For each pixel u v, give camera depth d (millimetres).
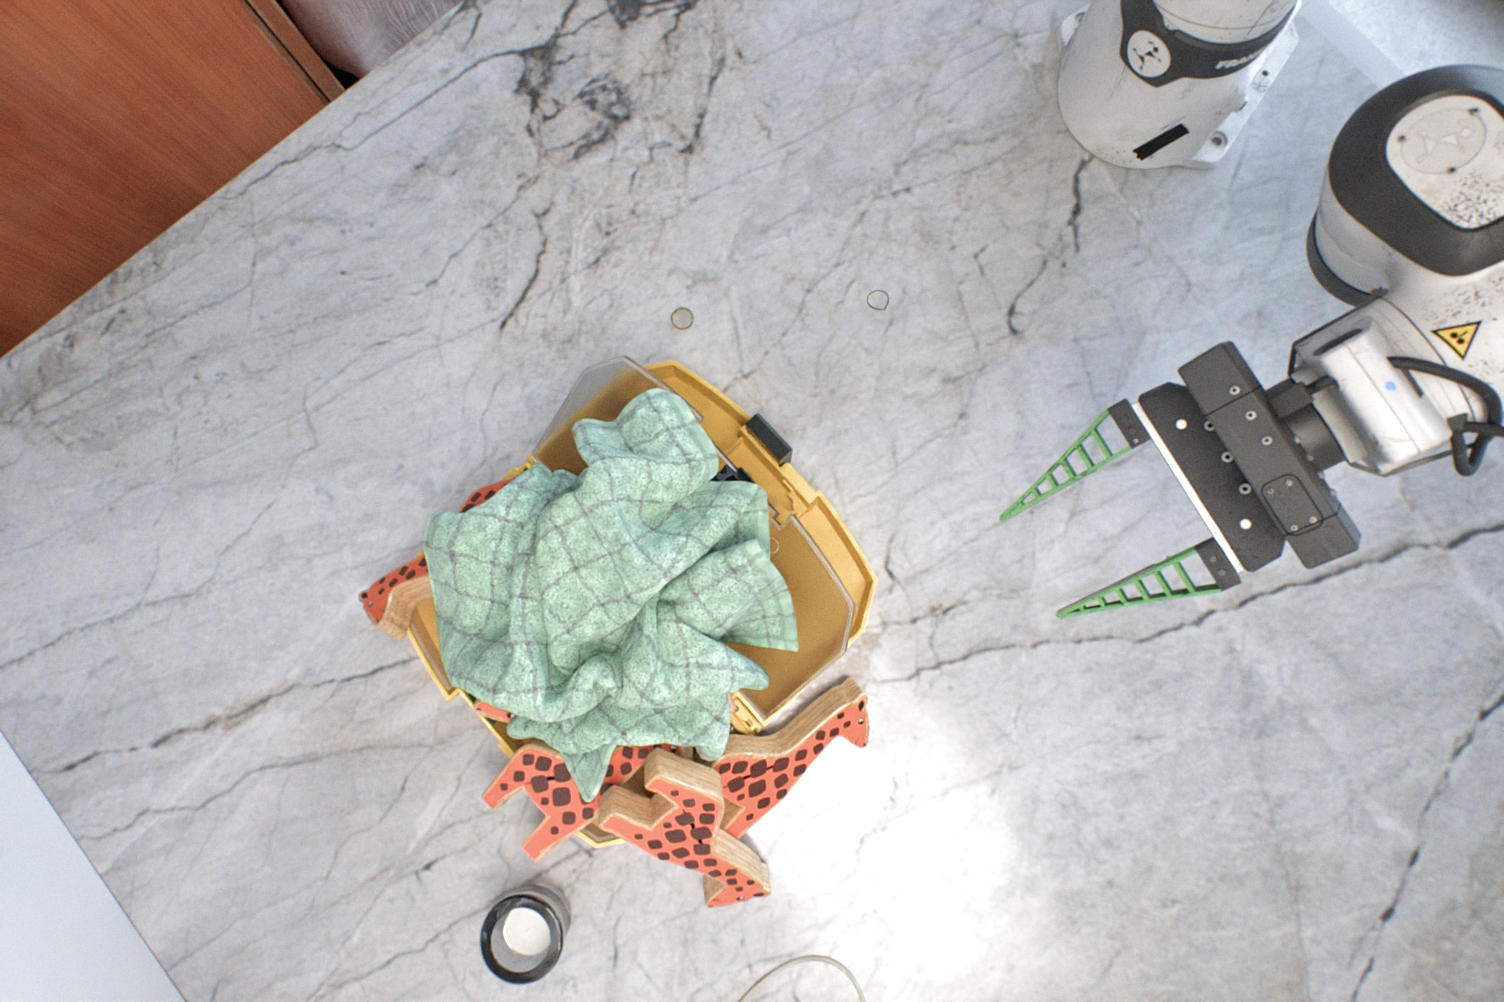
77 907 637
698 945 658
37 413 729
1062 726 677
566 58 769
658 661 539
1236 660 682
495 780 626
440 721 686
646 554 525
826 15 770
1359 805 665
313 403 726
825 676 686
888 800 671
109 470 721
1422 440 399
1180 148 721
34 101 798
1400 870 657
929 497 706
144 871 673
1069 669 684
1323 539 429
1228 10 578
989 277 732
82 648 699
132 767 685
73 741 689
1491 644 681
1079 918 656
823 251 738
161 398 729
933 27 767
